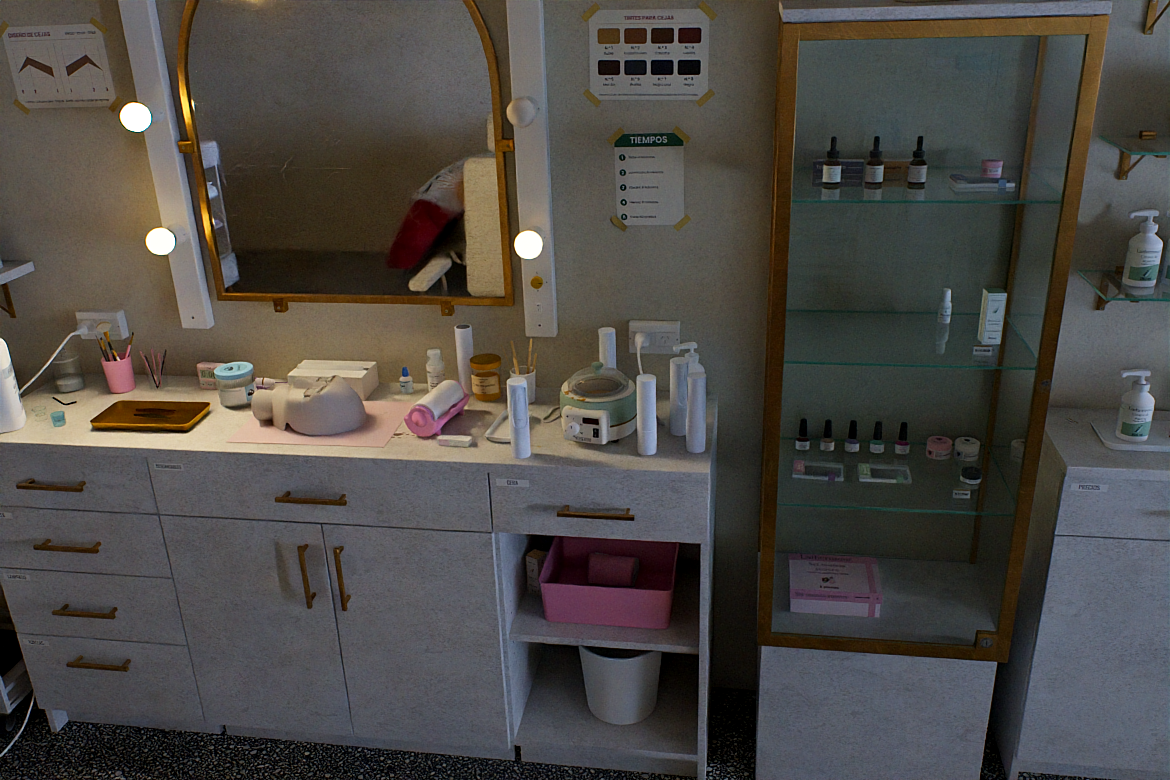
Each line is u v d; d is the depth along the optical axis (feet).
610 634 7.567
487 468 6.910
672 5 6.846
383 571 7.432
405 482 7.103
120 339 8.430
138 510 7.564
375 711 7.972
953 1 5.818
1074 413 7.398
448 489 7.070
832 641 7.165
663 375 7.903
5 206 8.223
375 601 7.550
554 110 7.241
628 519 6.799
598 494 6.899
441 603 7.463
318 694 7.995
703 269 7.524
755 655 8.785
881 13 5.549
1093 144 6.775
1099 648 7.175
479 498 7.060
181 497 7.456
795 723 7.645
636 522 6.938
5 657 9.161
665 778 7.998
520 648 8.048
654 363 7.875
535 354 7.707
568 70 7.118
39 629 8.190
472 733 7.904
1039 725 7.501
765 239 7.365
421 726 7.958
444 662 7.673
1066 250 5.883
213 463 7.294
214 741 8.546
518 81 7.085
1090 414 7.373
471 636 7.538
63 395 8.252
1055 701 7.400
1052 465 6.972
